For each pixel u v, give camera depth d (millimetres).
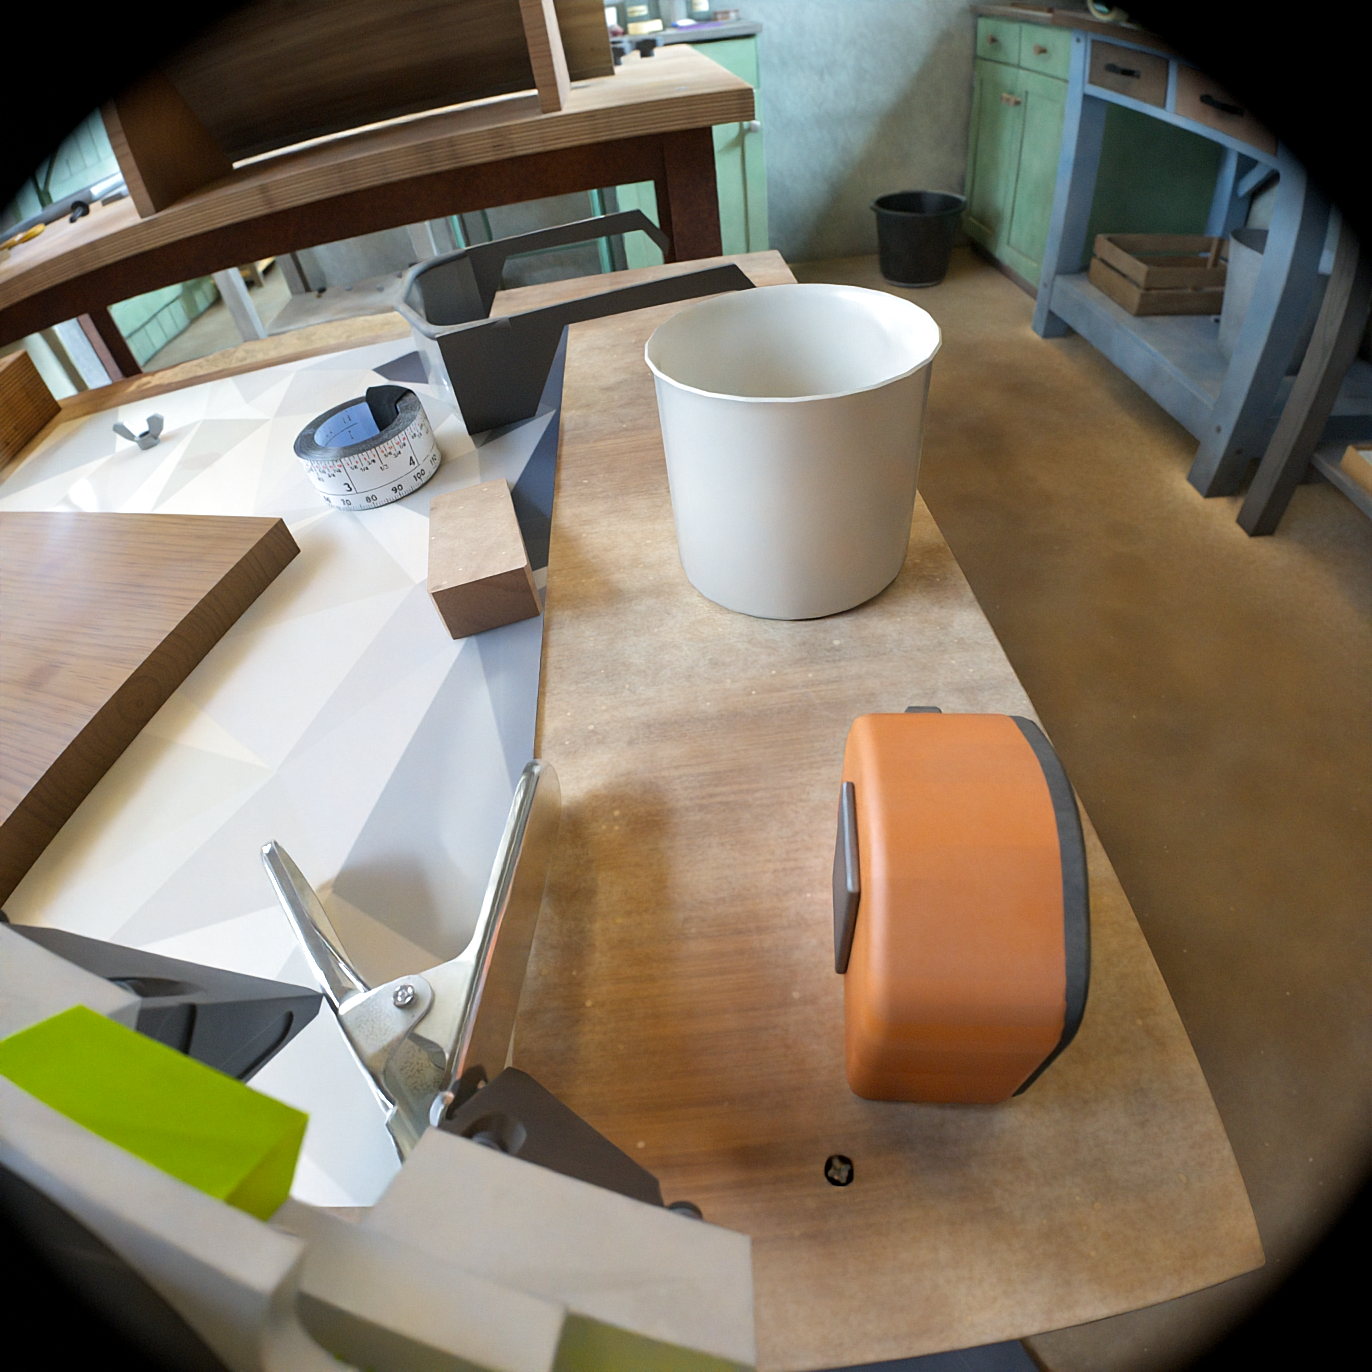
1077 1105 141
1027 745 128
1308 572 1333
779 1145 144
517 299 497
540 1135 105
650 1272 74
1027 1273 123
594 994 170
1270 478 1327
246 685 256
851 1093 149
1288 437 1256
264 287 3669
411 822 207
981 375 1982
